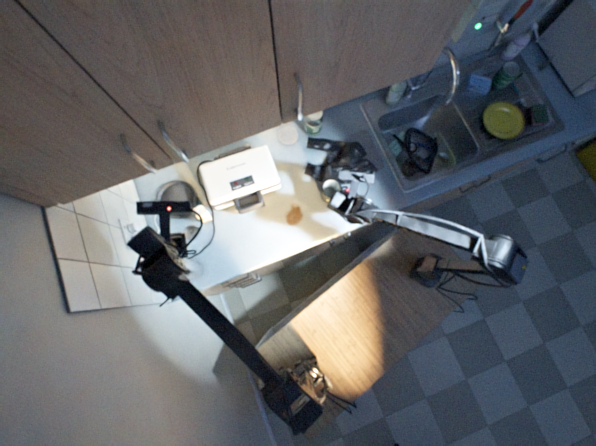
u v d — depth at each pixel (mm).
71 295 723
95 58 446
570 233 2251
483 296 2157
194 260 1294
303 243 1312
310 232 1321
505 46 1513
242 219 1330
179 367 1124
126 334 889
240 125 746
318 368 1156
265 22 501
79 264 793
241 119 725
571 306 2148
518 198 2301
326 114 1432
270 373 671
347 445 1966
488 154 1396
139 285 1053
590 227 2261
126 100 540
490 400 2025
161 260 652
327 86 735
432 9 626
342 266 2191
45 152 581
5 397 503
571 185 2326
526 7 917
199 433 1080
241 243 1310
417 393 2030
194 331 1397
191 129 687
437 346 2089
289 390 691
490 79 1437
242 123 742
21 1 349
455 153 1558
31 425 526
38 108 487
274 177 1251
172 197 1331
